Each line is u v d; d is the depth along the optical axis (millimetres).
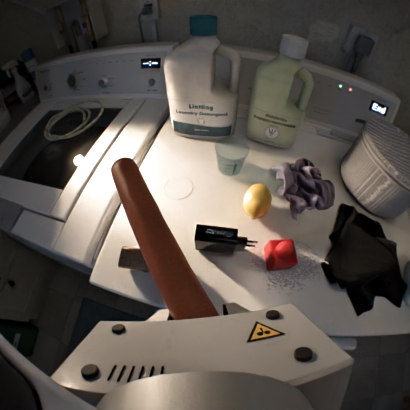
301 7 422
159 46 510
